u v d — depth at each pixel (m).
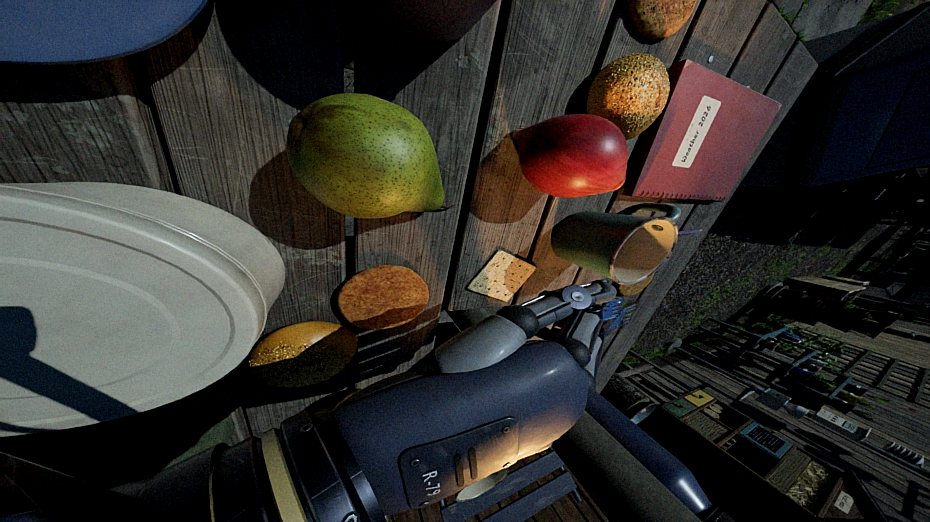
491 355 0.096
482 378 0.089
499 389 0.087
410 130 0.110
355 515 0.059
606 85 0.185
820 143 0.591
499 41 0.168
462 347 0.099
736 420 1.766
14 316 0.084
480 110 0.193
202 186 0.140
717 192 0.337
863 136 0.558
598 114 0.199
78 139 0.115
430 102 0.164
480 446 0.081
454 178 0.195
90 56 0.097
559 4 0.166
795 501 1.207
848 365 3.200
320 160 0.102
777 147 0.651
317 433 0.071
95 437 0.176
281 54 0.127
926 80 0.468
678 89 0.225
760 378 2.564
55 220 0.077
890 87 0.486
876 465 1.772
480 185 0.206
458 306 0.263
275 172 0.149
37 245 0.079
